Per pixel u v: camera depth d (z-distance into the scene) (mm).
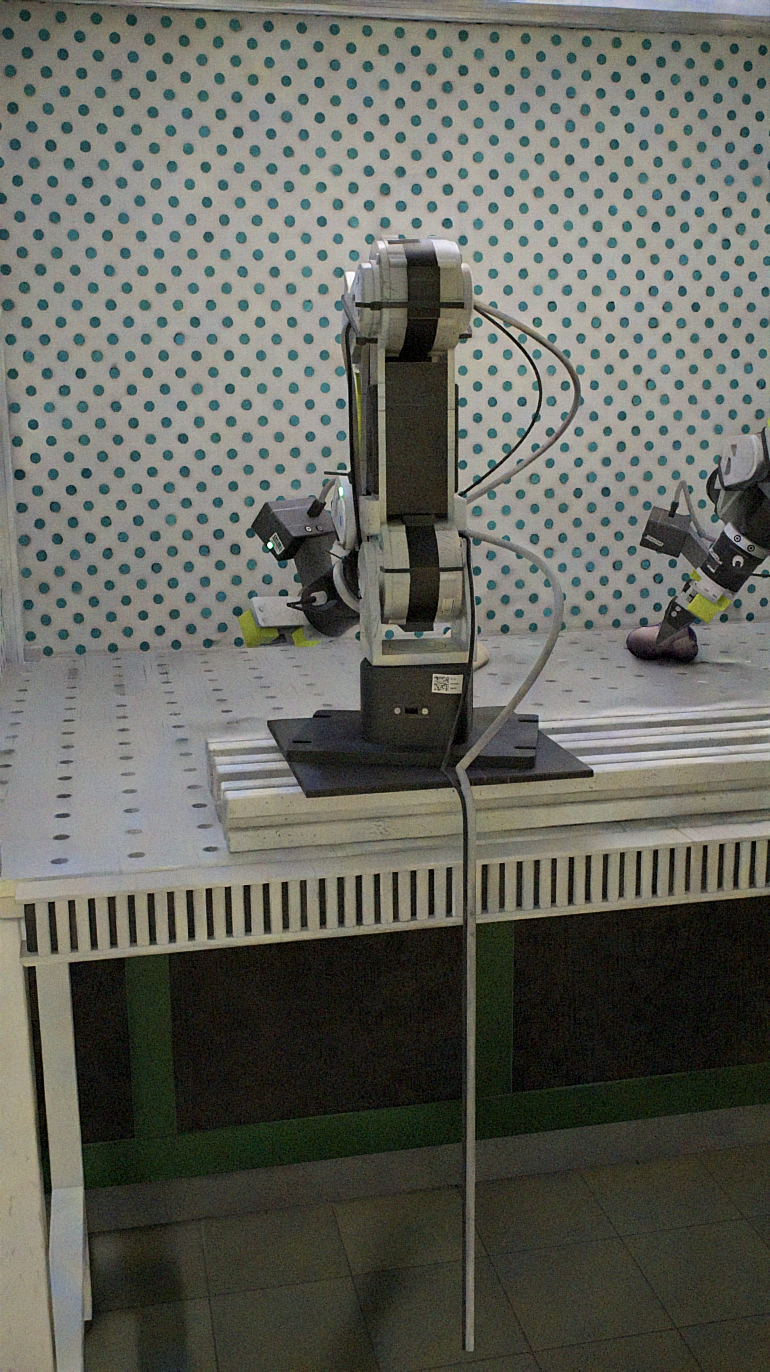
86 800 1025
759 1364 1671
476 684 1423
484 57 1557
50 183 1485
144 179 1506
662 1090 2051
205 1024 1879
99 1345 1718
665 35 1597
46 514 1559
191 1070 1889
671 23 1576
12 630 1563
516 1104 2003
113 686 1433
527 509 1683
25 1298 933
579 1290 1814
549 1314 1767
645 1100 2048
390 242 916
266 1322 1758
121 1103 1878
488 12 1529
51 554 1570
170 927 861
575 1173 2088
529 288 1625
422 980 1935
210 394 1570
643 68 1599
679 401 1697
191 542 1602
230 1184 1982
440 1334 1732
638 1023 2025
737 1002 2054
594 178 1614
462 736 963
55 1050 1647
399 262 902
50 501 1557
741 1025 2064
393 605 954
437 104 1557
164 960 1840
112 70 1475
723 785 977
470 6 1524
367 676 960
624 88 1600
